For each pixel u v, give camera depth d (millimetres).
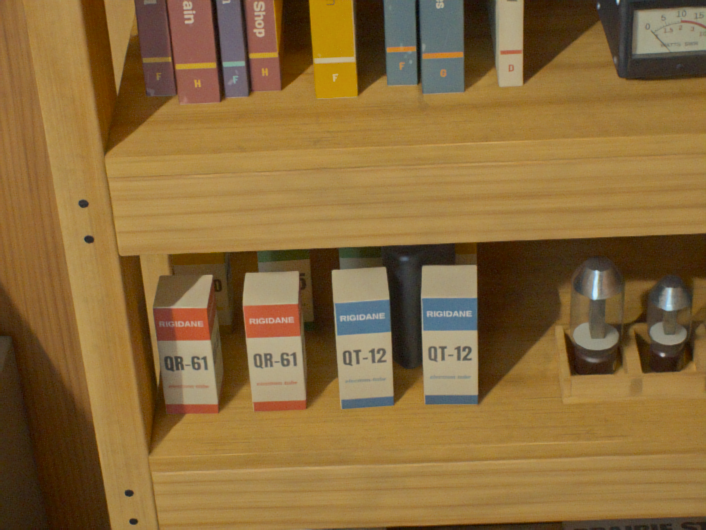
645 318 1507
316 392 1451
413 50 1282
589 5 1383
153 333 1620
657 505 1424
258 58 1287
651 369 1443
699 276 1550
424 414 1422
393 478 1409
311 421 1422
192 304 1378
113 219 1273
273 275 1403
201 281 1402
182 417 1434
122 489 1418
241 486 1415
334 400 1442
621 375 1411
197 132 1262
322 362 1481
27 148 1623
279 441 1405
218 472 1407
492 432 1401
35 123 1608
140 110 1291
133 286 1355
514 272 1568
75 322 1736
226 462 1401
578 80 1293
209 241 1281
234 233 1277
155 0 1261
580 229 1273
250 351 1400
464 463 1400
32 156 1628
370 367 1409
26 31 1555
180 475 1409
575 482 1410
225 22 1262
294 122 1267
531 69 1309
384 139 1242
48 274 1703
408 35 1275
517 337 1495
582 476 1407
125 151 1247
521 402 1428
